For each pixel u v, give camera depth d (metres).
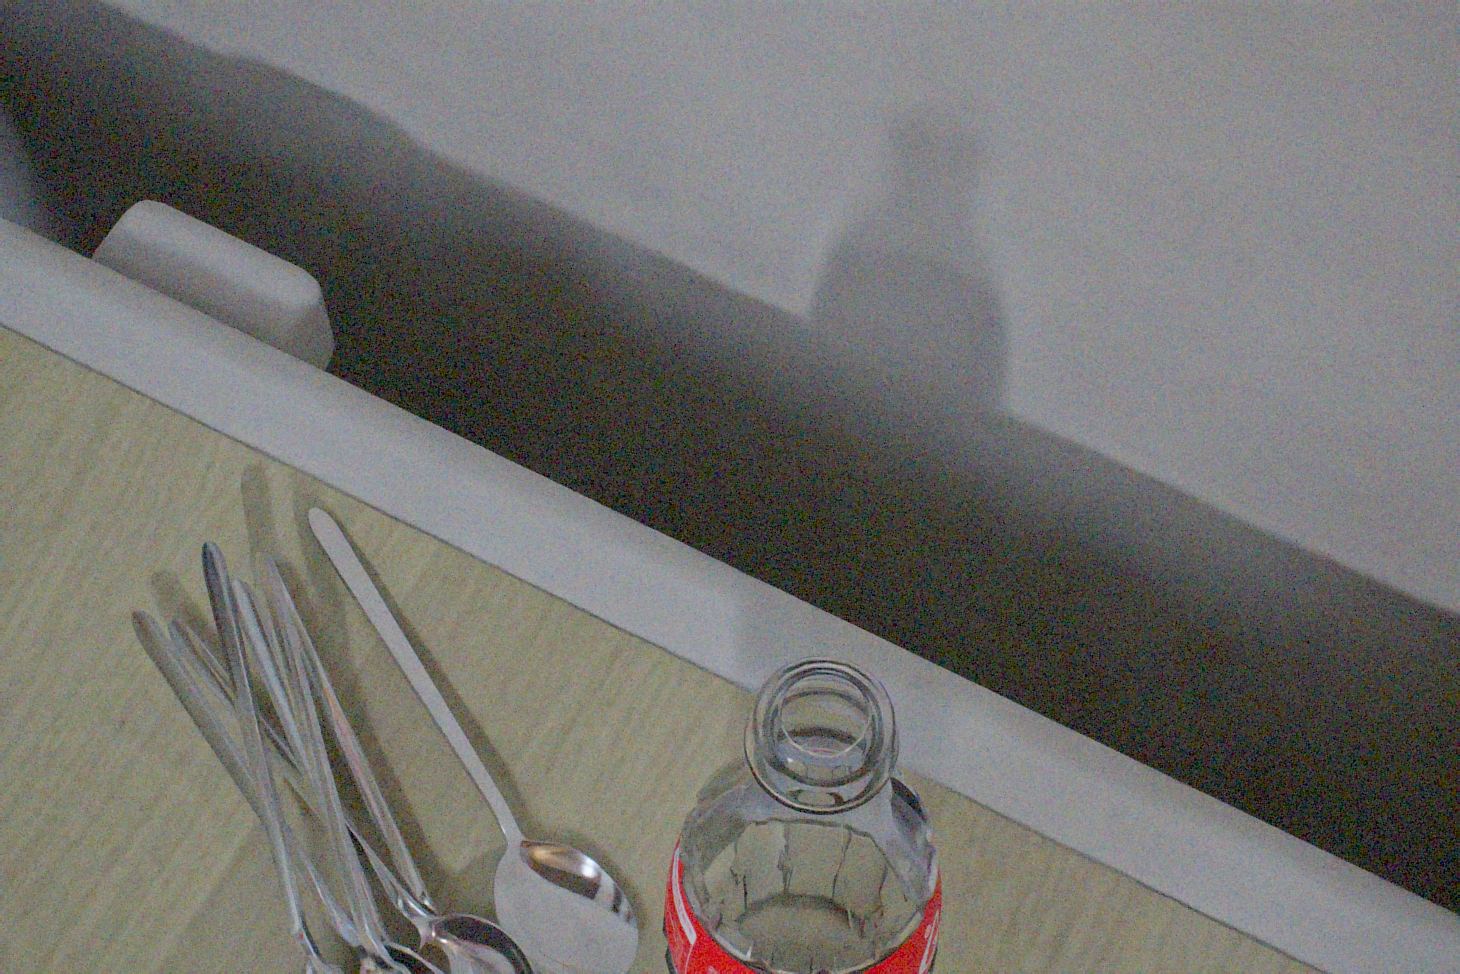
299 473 0.647
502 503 0.645
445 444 0.655
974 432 0.804
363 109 0.828
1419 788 0.847
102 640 0.626
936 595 0.905
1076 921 0.595
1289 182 0.635
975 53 0.655
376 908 0.583
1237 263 0.671
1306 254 0.655
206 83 0.865
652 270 0.820
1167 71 0.624
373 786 0.601
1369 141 0.609
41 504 0.643
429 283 0.902
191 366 0.662
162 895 0.597
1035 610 0.878
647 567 0.637
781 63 0.698
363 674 0.622
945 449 0.821
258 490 0.645
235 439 0.653
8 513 0.642
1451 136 0.595
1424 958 0.592
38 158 0.976
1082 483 0.797
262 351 0.668
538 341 0.897
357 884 0.576
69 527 0.640
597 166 0.786
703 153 0.752
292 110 0.851
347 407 0.659
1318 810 0.894
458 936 0.583
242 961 0.590
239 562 0.636
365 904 0.575
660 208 0.788
